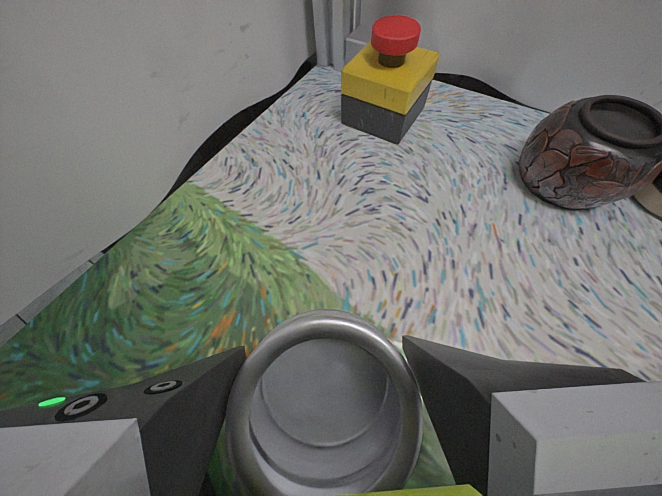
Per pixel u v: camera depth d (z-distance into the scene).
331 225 0.215
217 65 0.242
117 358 0.171
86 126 0.164
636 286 0.184
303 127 0.272
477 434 0.057
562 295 0.182
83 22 0.151
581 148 0.178
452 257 0.198
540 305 0.180
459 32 0.275
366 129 0.261
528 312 0.178
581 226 0.208
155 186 0.222
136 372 0.167
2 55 0.125
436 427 0.079
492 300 0.182
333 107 0.287
